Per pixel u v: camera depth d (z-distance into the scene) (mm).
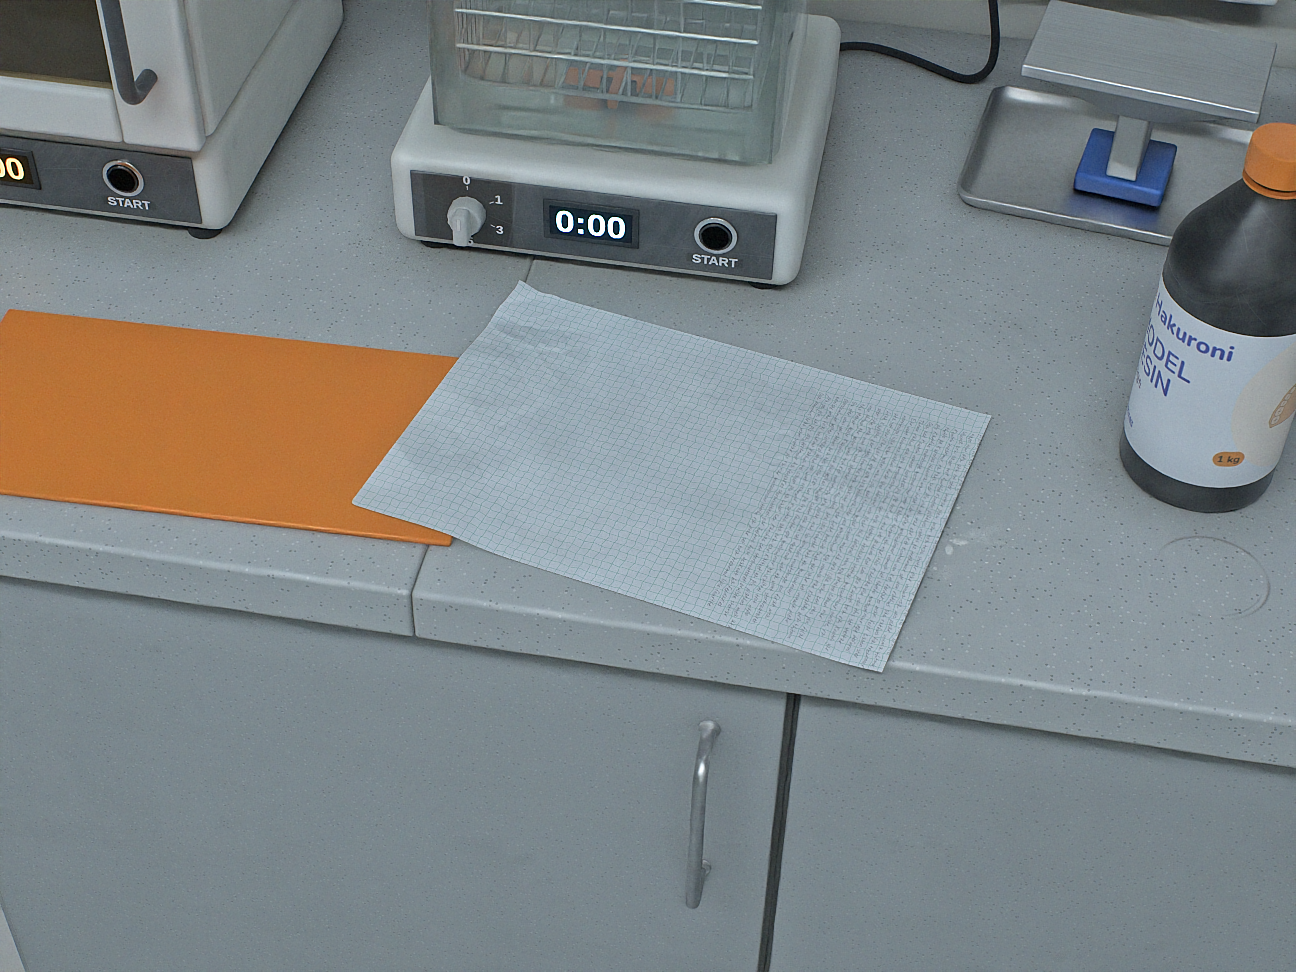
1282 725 950
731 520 1040
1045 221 1239
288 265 1193
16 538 1023
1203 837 1051
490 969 1270
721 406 1106
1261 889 1072
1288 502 1059
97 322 1144
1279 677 968
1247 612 1000
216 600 1029
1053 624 991
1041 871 1096
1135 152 1231
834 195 1258
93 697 1142
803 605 996
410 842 1187
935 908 1138
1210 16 1370
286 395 1100
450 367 1121
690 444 1082
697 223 1143
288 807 1184
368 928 1262
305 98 1328
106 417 1084
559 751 1099
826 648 975
